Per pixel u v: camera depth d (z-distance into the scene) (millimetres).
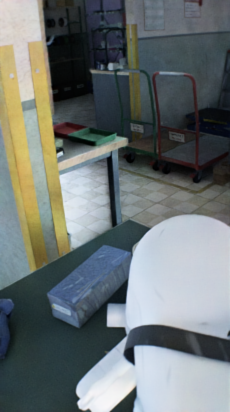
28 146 933
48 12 6692
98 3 6980
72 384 623
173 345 184
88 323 756
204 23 4164
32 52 859
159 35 3700
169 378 177
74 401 592
